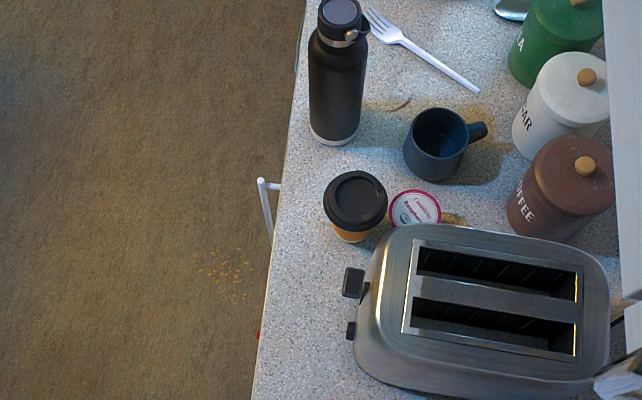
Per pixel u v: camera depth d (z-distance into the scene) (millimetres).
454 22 1041
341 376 832
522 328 726
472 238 704
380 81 998
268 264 1828
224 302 1786
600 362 657
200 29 2122
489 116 978
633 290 301
